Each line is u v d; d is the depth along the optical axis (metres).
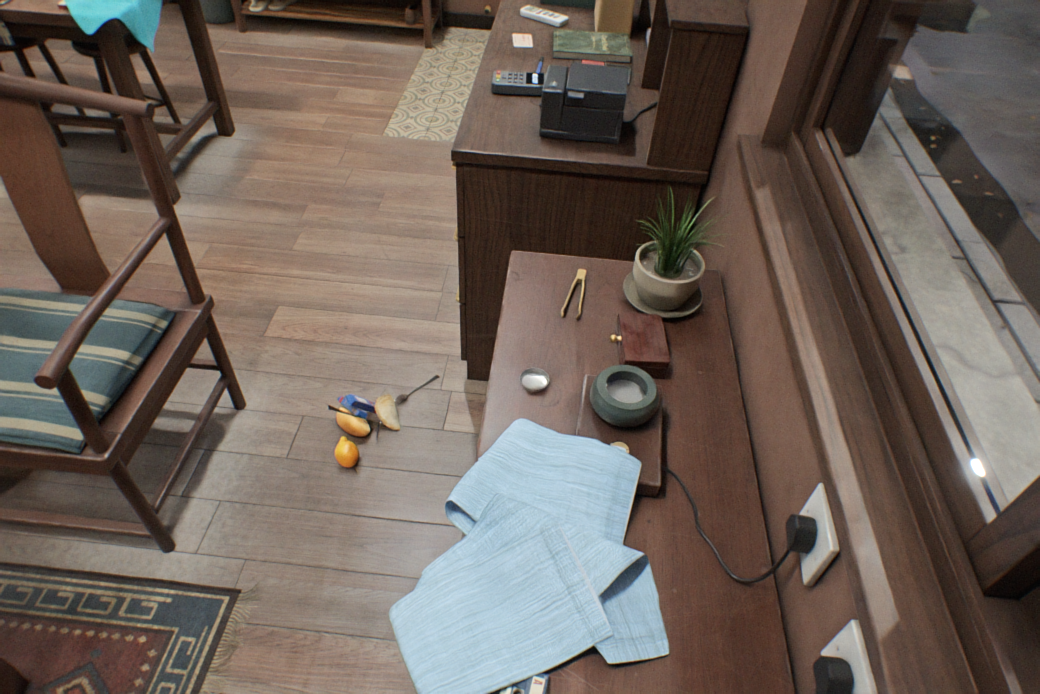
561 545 0.849
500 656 0.779
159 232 1.486
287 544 1.698
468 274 1.811
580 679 0.782
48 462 1.384
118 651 1.494
